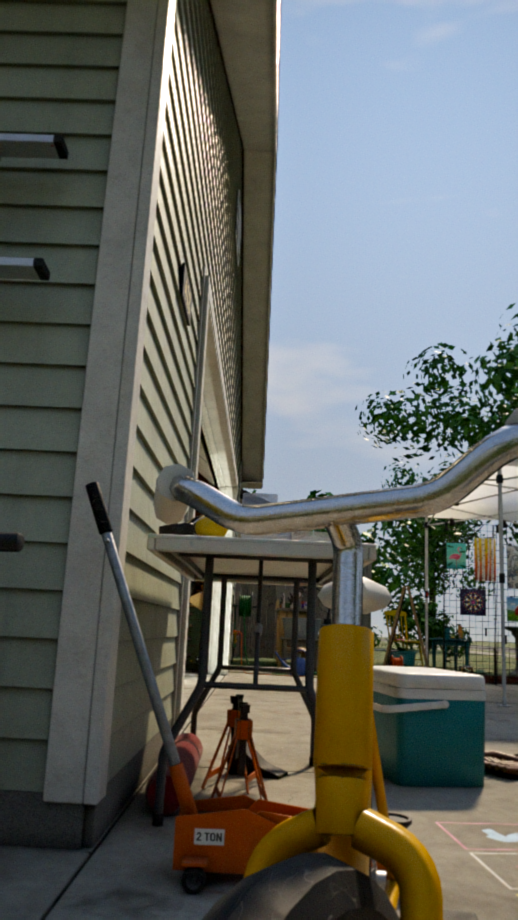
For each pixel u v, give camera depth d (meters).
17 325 1.901
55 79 2.063
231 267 6.041
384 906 0.409
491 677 9.119
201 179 3.343
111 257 1.923
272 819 1.465
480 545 8.632
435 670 2.872
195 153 3.048
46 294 1.918
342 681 0.447
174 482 0.549
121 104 2.027
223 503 0.520
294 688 1.950
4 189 1.981
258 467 10.213
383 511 0.469
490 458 0.446
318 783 0.429
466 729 2.548
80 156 2.004
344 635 0.461
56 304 1.908
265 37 3.595
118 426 1.822
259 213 7.140
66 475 1.808
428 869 0.387
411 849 0.393
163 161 2.246
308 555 1.890
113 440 1.814
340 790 0.419
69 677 1.689
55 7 2.122
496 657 8.378
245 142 6.298
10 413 1.848
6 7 2.121
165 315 2.400
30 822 1.629
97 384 1.846
